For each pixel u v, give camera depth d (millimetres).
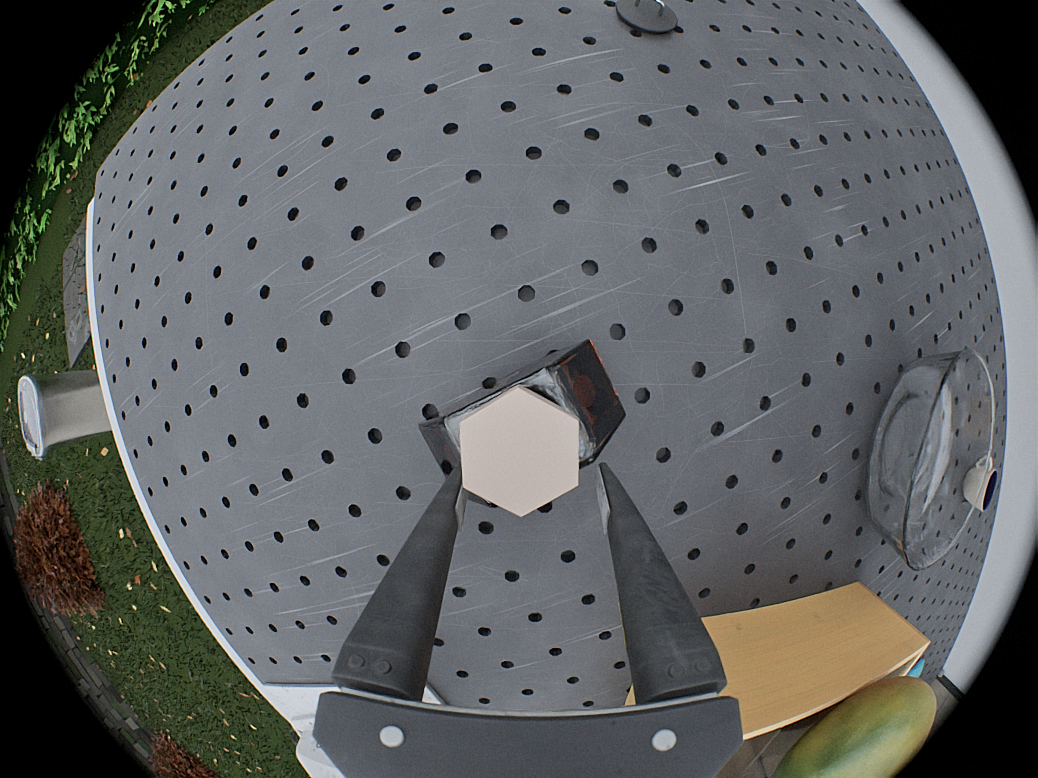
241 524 307
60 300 1183
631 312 278
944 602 316
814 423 284
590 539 298
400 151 269
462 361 284
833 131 249
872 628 216
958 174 234
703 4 235
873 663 171
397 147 266
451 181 269
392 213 273
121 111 1048
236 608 322
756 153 258
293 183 270
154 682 1589
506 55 254
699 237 270
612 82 255
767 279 271
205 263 278
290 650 325
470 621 310
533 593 305
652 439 288
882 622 218
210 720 1558
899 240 259
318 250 276
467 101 260
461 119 262
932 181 243
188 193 270
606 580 302
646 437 288
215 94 255
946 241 252
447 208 272
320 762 254
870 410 281
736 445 287
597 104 258
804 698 170
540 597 305
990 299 254
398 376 287
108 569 1441
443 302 280
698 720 62
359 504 299
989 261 247
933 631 325
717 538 297
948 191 241
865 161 250
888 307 269
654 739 59
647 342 280
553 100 259
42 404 508
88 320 1196
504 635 311
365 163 268
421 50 253
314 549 306
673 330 278
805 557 299
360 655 86
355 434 292
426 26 249
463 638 313
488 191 270
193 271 279
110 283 281
